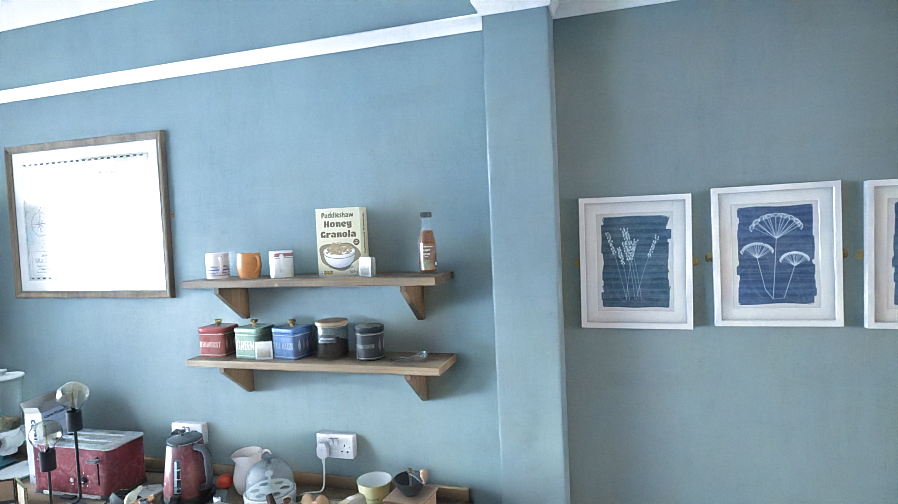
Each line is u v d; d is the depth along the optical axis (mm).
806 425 1595
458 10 1822
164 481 1944
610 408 1753
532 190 1666
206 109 2132
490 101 1688
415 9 1865
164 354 2259
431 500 1730
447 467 1926
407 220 1917
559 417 1682
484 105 1815
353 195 1971
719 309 1623
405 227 1921
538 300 1680
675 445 1703
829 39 1524
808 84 1545
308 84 1998
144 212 2236
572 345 1777
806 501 1606
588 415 1775
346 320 1898
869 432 1550
